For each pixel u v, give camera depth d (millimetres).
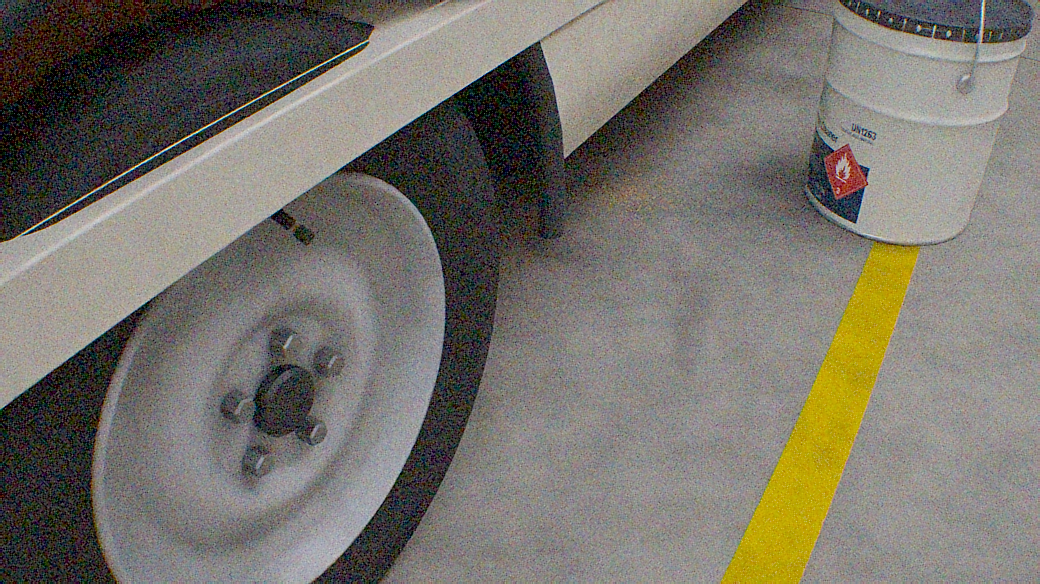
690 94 1882
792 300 1272
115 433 540
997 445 1017
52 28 459
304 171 547
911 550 899
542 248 1400
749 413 1084
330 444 751
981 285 1289
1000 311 1235
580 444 1051
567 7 794
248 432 659
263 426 655
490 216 828
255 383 649
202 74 475
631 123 1766
